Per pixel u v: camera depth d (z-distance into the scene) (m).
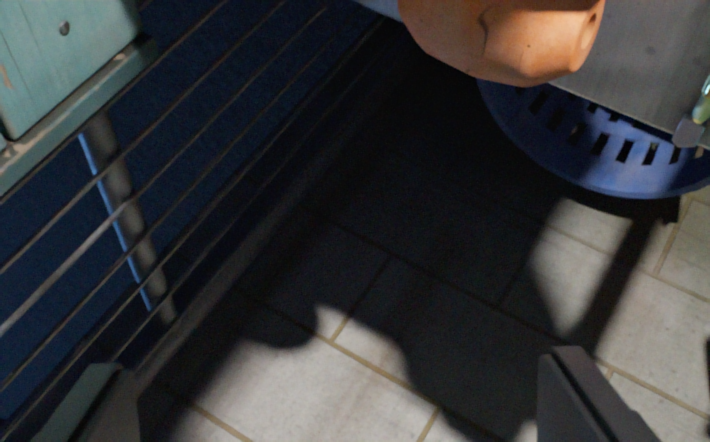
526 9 0.430
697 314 1.310
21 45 0.549
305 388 1.226
